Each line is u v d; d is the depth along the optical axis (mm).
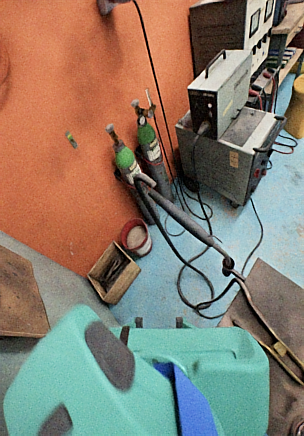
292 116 1486
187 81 1374
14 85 671
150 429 55
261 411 104
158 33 1015
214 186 1423
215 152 1150
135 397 64
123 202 1471
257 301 428
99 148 1101
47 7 629
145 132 1130
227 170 1173
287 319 385
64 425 59
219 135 1016
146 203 622
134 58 988
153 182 471
